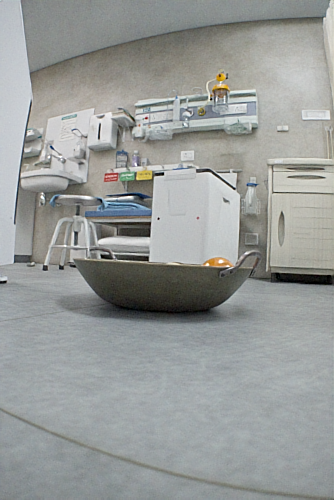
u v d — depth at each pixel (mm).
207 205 1231
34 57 3192
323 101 2263
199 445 158
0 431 149
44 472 121
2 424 157
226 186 1410
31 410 181
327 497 105
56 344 341
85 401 206
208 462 141
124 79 2977
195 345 379
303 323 541
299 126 2342
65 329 418
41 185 2803
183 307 590
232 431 173
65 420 175
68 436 157
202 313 628
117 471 130
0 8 433
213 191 1271
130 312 596
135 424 179
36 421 168
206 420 188
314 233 1810
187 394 230
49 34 2777
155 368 288
